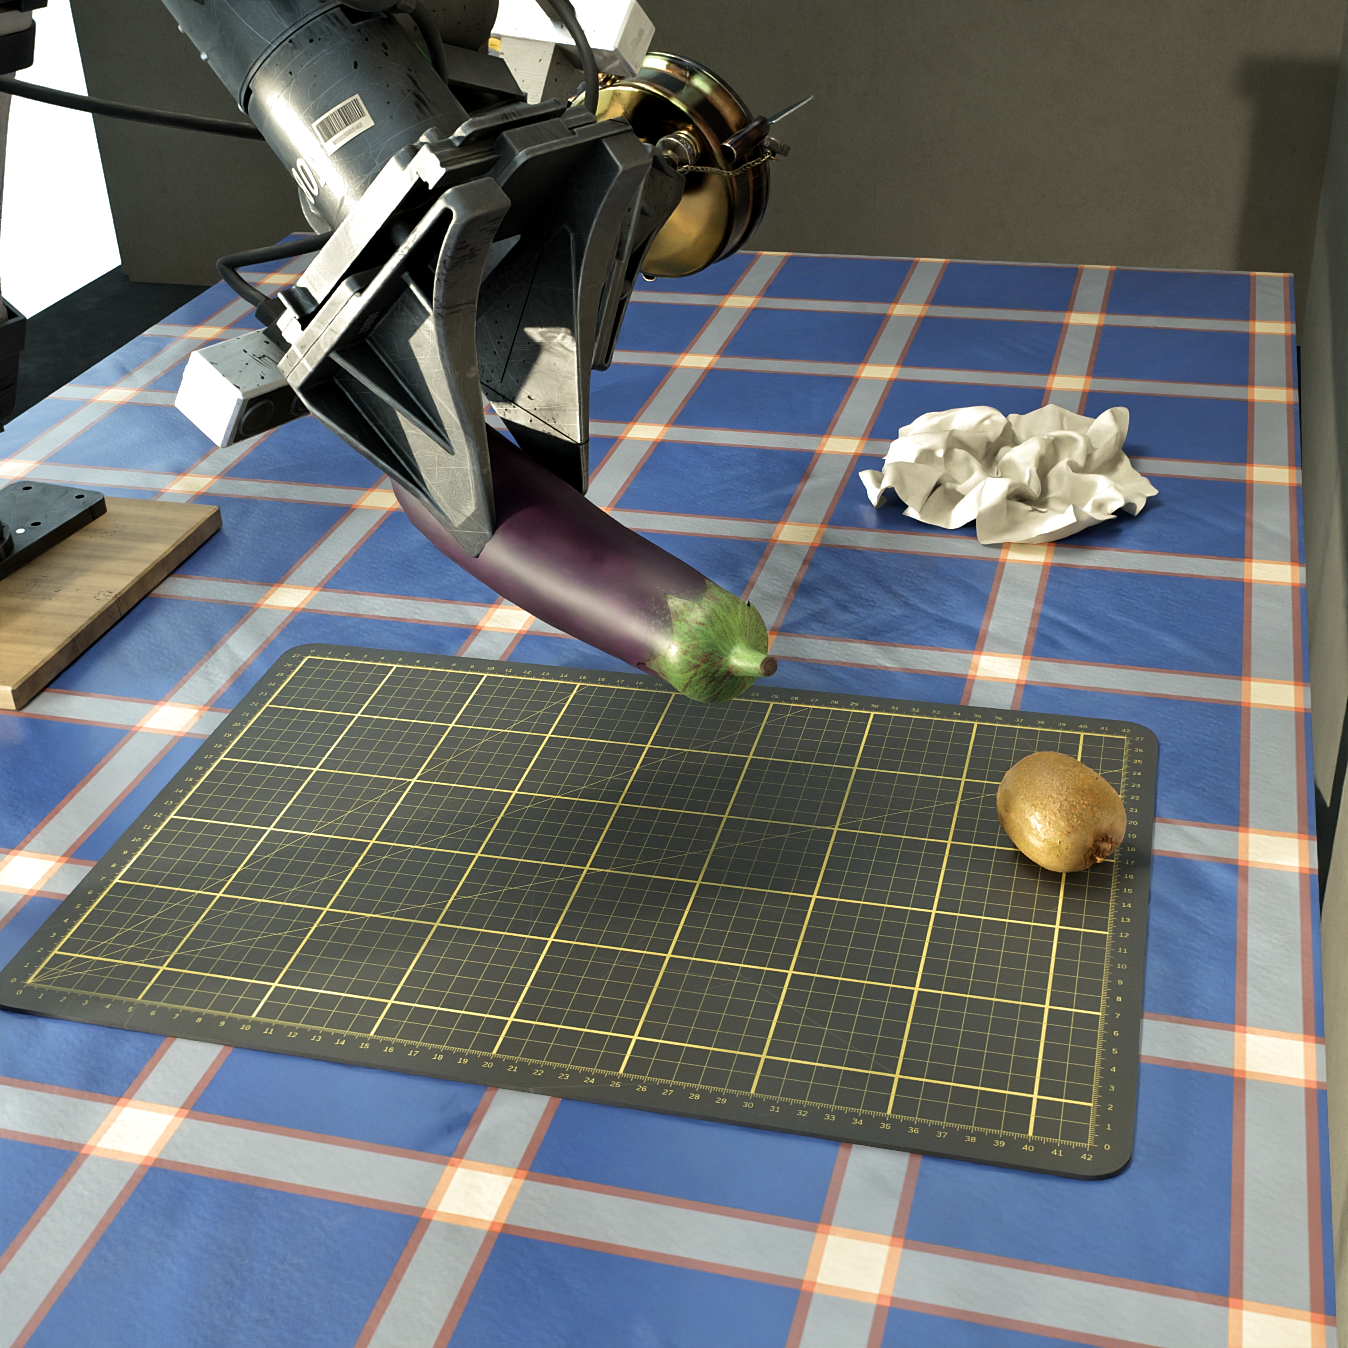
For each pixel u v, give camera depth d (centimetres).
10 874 80.8
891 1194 62.3
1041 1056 67.5
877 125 339.6
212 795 85.2
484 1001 71.6
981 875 77.2
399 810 83.4
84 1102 68.0
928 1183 62.7
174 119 65.2
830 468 114.8
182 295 392.8
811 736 87.3
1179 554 102.5
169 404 129.5
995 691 90.6
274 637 98.8
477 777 85.5
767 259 152.1
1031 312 138.1
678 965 73.0
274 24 55.9
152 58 374.7
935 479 107.4
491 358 62.9
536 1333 57.9
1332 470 227.5
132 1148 65.8
